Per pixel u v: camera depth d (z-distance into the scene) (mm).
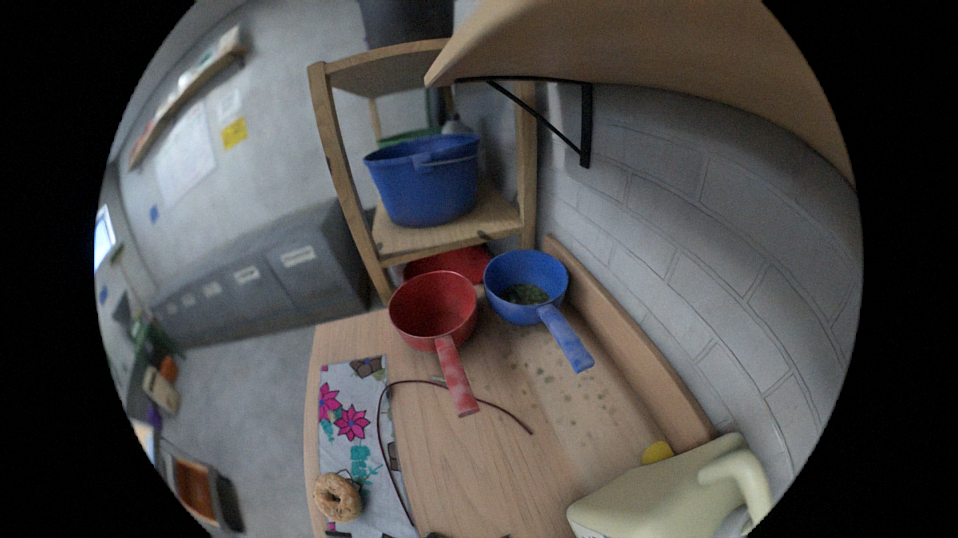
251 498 386
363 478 238
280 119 1141
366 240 476
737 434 67
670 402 234
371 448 285
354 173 1616
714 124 128
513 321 436
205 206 1137
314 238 1243
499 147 716
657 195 242
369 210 1829
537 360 408
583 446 268
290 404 1068
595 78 212
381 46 359
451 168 530
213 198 1154
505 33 73
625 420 284
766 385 90
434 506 212
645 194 262
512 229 577
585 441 274
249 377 1168
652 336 296
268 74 876
